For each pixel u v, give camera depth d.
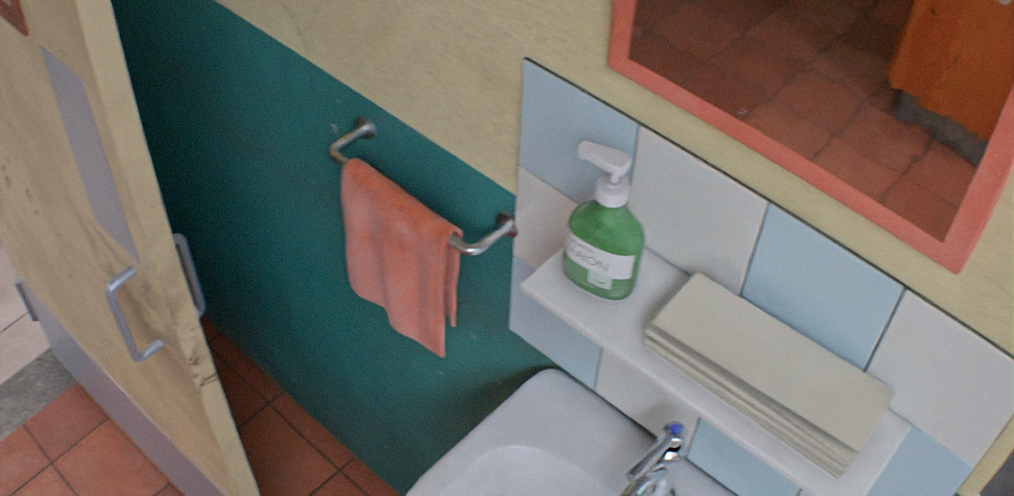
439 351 1.351
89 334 1.753
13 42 1.106
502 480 1.278
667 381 0.930
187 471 1.826
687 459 1.234
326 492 2.104
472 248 1.174
